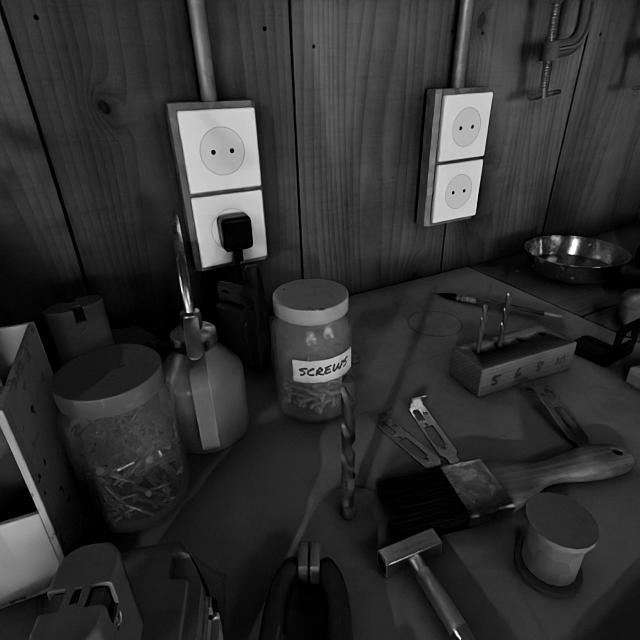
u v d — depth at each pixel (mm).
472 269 798
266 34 518
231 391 409
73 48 447
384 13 569
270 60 530
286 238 632
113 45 460
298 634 289
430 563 327
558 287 724
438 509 348
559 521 299
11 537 290
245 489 388
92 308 449
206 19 471
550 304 674
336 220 657
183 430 410
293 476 399
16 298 511
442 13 604
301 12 525
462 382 507
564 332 603
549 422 453
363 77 589
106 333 467
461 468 381
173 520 364
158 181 528
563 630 290
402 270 753
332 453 422
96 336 461
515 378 497
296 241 641
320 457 418
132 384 312
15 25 423
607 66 774
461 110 630
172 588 254
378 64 591
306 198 621
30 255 500
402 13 579
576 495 377
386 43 585
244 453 424
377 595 309
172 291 588
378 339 598
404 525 339
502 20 649
